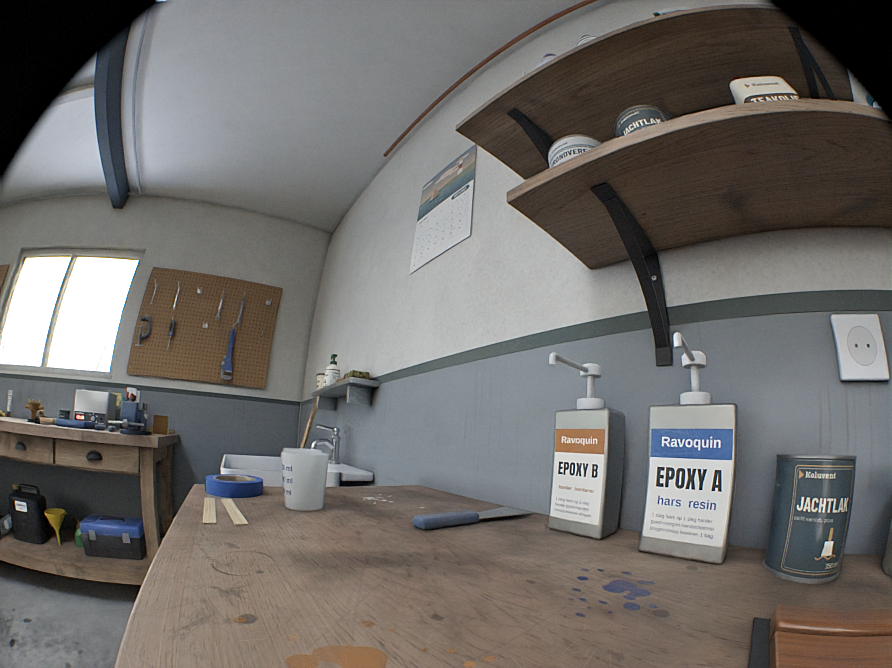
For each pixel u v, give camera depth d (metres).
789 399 0.257
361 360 1.220
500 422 0.636
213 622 0.126
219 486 0.425
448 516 0.427
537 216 0.369
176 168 0.963
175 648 0.091
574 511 0.403
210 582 0.169
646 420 0.416
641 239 0.370
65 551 0.627
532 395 0.580
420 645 0.153
